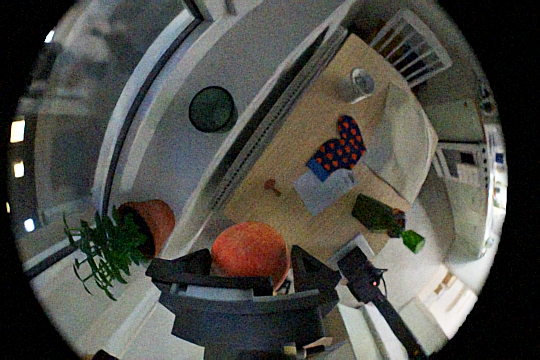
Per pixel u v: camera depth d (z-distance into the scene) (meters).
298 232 0.458
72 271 0.126
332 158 0.413
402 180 0.388
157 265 0.084
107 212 0.269
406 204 0.411
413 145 0.360
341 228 0.446
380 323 0.941
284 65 0.246
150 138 0.276
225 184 0.489
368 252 0.440
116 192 0.255
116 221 0.176
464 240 0.698
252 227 0.142
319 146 0.415
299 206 0.445
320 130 0.408
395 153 0.371
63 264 0.105
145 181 0.296
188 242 1.009
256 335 0.050
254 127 0.595
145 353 0.348
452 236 1.059
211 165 0.285
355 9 0.476
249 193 0.451
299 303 0.062
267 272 0.116
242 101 0.256
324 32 0.401
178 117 0.269
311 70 0.418
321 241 0.457
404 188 0.395
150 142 0.282
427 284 1.238
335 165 0.415
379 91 0.364
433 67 0.491
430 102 0.580
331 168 0.417
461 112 0.296
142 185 0.299
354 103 0.384
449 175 0.741
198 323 0.054
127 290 0.249
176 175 0.287
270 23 0.223
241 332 0.052
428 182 1.036
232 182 0.487
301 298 0.065
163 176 0.290
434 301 1.302
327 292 0.065
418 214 1.102
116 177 0.249
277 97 0.584
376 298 0.238
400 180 0.391
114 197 0.258
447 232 1.069
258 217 0.460
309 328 0.050
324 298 0.062
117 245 0.139
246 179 0.446
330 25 0.381
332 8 0.196
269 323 0.056
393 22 0.270
